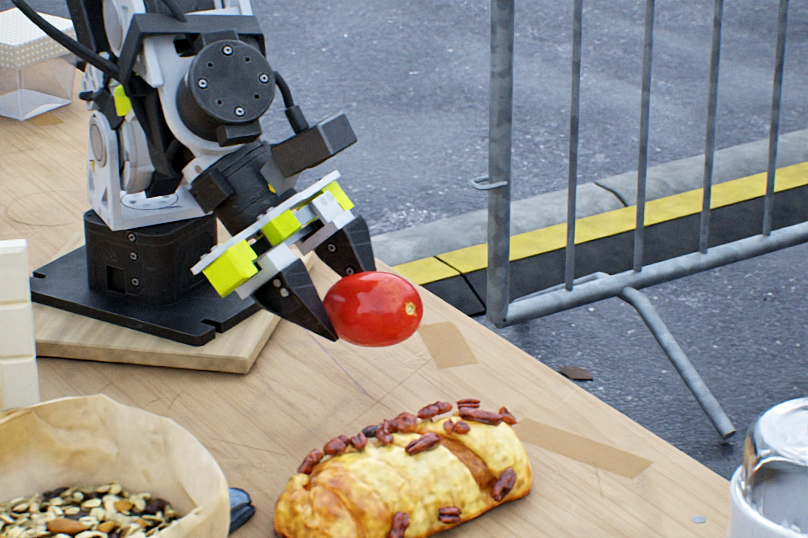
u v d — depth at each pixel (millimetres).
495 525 1264
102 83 1465
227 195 1356
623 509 1281
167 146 1379
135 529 1071
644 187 3212
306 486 1244
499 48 2954
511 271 3621
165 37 1347
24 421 1113
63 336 1482
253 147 1373
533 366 1467
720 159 4171
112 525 1077
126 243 1498
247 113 1305
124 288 1521
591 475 1321
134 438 1117
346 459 1242
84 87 1499
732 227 3843
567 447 1355
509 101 2991
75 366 1469
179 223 1506
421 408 1407
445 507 1249
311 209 1406
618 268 3692
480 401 1318
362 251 1409
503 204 3053
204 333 1465
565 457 1343
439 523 1253
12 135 1917
